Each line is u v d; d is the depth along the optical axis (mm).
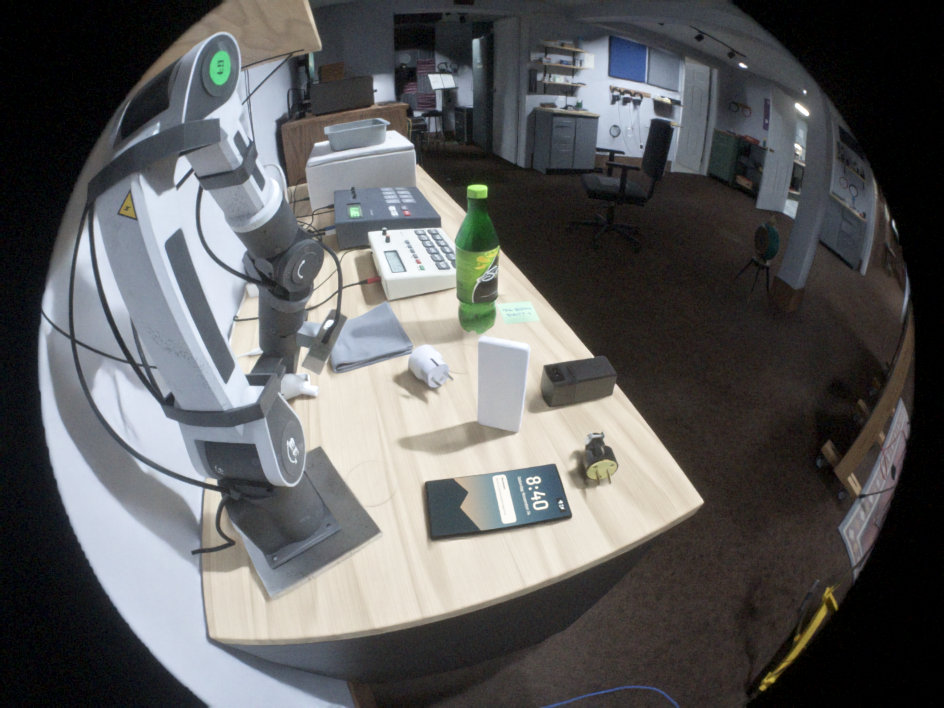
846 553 807
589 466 405
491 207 3242
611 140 4481
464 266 538
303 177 1455
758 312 2099
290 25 359
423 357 518
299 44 565
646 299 2145
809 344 1857
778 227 3656
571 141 3929
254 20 252
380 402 514
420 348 529
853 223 2756
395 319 642
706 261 2609
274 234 311
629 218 3180
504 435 475
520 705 711
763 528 1041
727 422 1435
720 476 1238
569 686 747
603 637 855
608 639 848
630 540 363
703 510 1140
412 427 483
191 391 215
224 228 678
